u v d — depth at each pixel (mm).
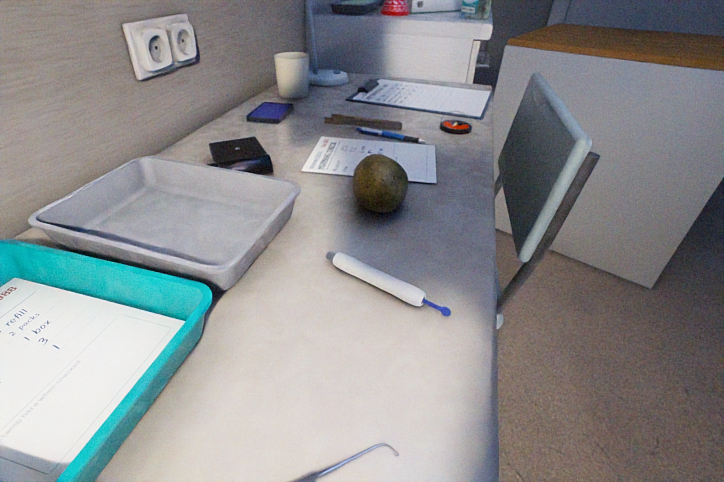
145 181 569
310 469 263
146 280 357
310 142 728
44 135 502
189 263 369
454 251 462
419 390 313
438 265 441
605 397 1119
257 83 995
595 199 1482
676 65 1190
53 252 381
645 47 1325
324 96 969
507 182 835
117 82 593
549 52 1374
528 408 1089
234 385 315
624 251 1494
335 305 389
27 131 482
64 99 519
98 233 480
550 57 1378
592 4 2325
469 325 369
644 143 1309
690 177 1270
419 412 297
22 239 473
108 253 416
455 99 948
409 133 771
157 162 561
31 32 467
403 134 766
